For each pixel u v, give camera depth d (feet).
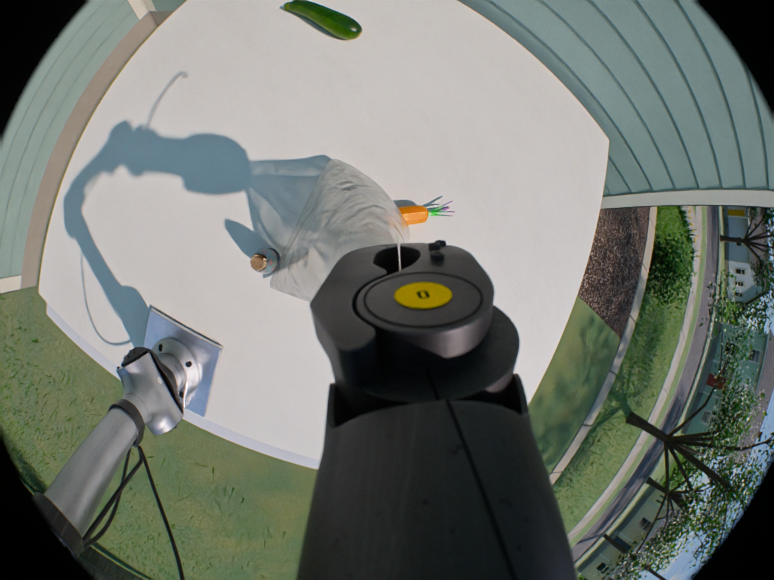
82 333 0.929
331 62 1.232
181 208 1.124
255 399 1.363
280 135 1.233
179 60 0.911
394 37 1.303
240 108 1.134
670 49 0.599
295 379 1.420
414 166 1.464
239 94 1.114
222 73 1.046
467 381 0.222
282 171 1.268
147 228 1.066
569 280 1.942
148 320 1.089
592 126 1.915
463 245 1.610
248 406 1.353
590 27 1.022
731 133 0.618
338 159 1.342
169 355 1.077
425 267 0.354
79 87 1.162
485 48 1.492
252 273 1.292
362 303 0.275
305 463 1.503
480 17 1.442
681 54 0.539
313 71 1.214
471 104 1.516
